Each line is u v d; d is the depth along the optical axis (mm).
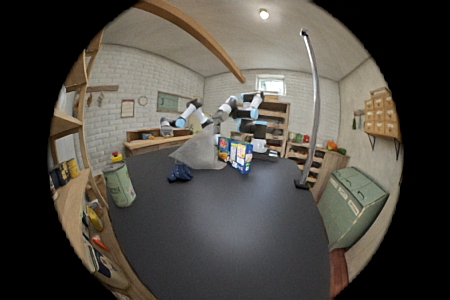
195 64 1473
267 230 168
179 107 1759
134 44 428
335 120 1126
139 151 868
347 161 843
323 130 1316
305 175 312
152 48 697
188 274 78
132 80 785
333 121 1155
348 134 843
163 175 361
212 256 116
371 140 334
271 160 614
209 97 2218
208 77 2074
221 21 455
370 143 356
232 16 370
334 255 294
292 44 609
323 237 110
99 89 393
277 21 316
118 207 154
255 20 390
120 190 157
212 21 450
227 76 1877
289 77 1337
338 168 953
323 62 624
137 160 478
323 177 1115
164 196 248
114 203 158
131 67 662
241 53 1117
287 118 1212
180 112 1787
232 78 1846
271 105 1423
